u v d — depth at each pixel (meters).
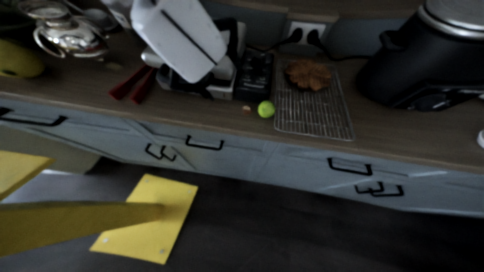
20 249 0.463
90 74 0.466
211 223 1.042
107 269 0.926
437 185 0.560
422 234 1.123
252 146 0.530
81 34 0.405
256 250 0.985
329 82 0.479
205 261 0.946
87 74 0.464
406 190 0.695
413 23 0.380
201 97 0.454
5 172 0.330
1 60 0.389
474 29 0.322
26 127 0.661
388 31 0.412
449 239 1.128
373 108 0.473
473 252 1.109
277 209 1.112
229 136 0.468
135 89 0.412
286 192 1.179
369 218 1.136
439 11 0.346
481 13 0.322
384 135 0.422
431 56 0.358
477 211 0.767
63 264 0.941
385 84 0.430
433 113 0.471
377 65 0.440
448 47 0.341
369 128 0.432
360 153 0.408
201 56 0.234
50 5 0.408
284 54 0.603
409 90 0.400
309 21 0.504
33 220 0.459
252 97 0.413
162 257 0.939
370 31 0.548
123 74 0.478
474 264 1.080
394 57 0.403
